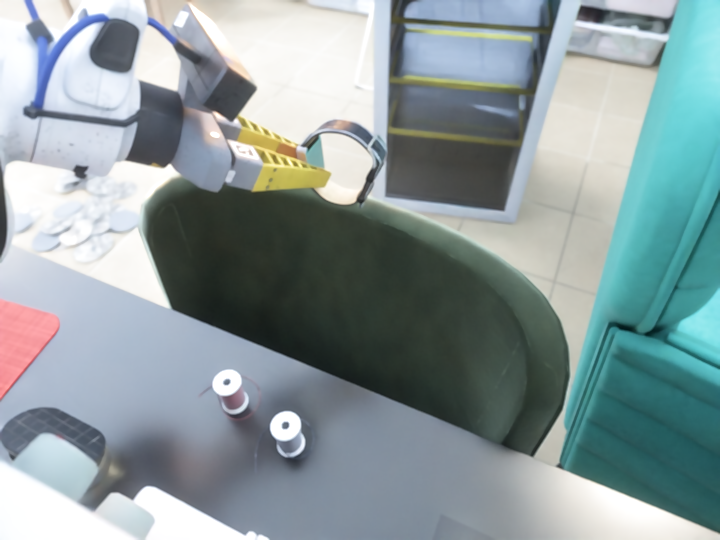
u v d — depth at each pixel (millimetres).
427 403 660
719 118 381
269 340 755
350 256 590
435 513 462
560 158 1953
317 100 2246
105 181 1886
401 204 1742
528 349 453
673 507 693
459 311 535
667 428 608
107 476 488
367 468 489
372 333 652
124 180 1907
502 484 477
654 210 423
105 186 1869
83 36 305
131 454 501
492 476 482
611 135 2044
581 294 1526
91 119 313
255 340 760
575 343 1415
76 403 538
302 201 572
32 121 305
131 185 1882
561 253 1636
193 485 481
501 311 480
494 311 489
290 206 583
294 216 590
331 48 2558
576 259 1617
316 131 430
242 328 744
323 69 2422
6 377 558
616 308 529
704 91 387
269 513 464
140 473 489
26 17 2850
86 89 310
